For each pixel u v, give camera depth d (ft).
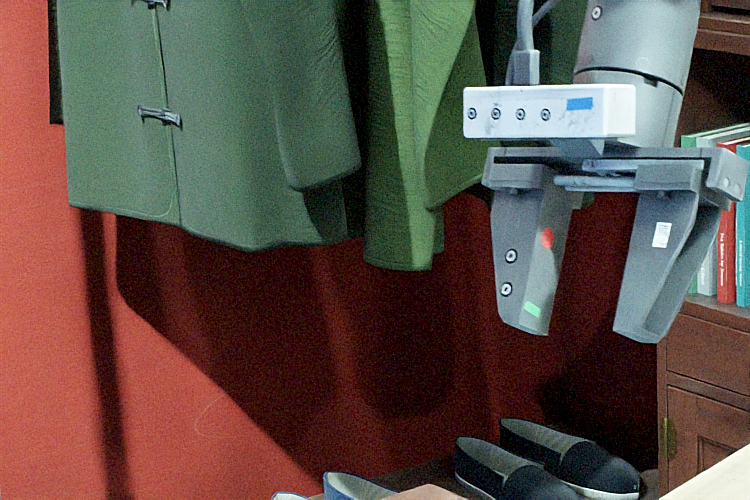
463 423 11.046
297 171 7.767
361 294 10.464
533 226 3.650
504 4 8.488
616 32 3.558
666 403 9.219
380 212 8.359
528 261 3.640
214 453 10.177
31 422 9.557
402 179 8.298
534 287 3.648
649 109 3.544
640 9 3.553
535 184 3.639
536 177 3.641
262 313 10.148
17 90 9.133
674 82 3.572
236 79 7.881
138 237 9.653
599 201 10.817
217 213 8.164
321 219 8.103
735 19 8.655
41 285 9.423
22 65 9.120
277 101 7.616
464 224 10.738
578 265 11.076
